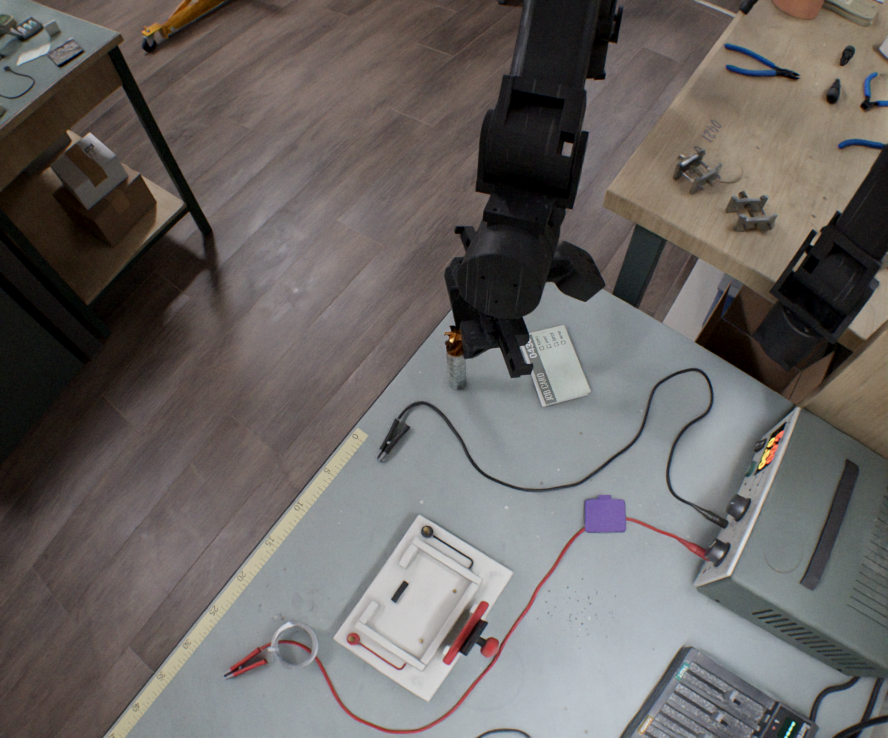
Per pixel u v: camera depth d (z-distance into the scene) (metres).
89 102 1.217
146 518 1.417
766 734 0.455
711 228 0.622
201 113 2.127
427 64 2.165
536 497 0.621
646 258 0.734
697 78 0.747
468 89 2.080
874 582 0.455
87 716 1.177
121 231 1.614
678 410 0.655
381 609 0.561
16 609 1.301
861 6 0.828
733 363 1.273
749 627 0.538
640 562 0.581
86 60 1.130
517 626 0.561
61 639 1.267
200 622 0.573
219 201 1.894
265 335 1.644
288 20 2.401
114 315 1.711
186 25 2.479
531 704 0.524
